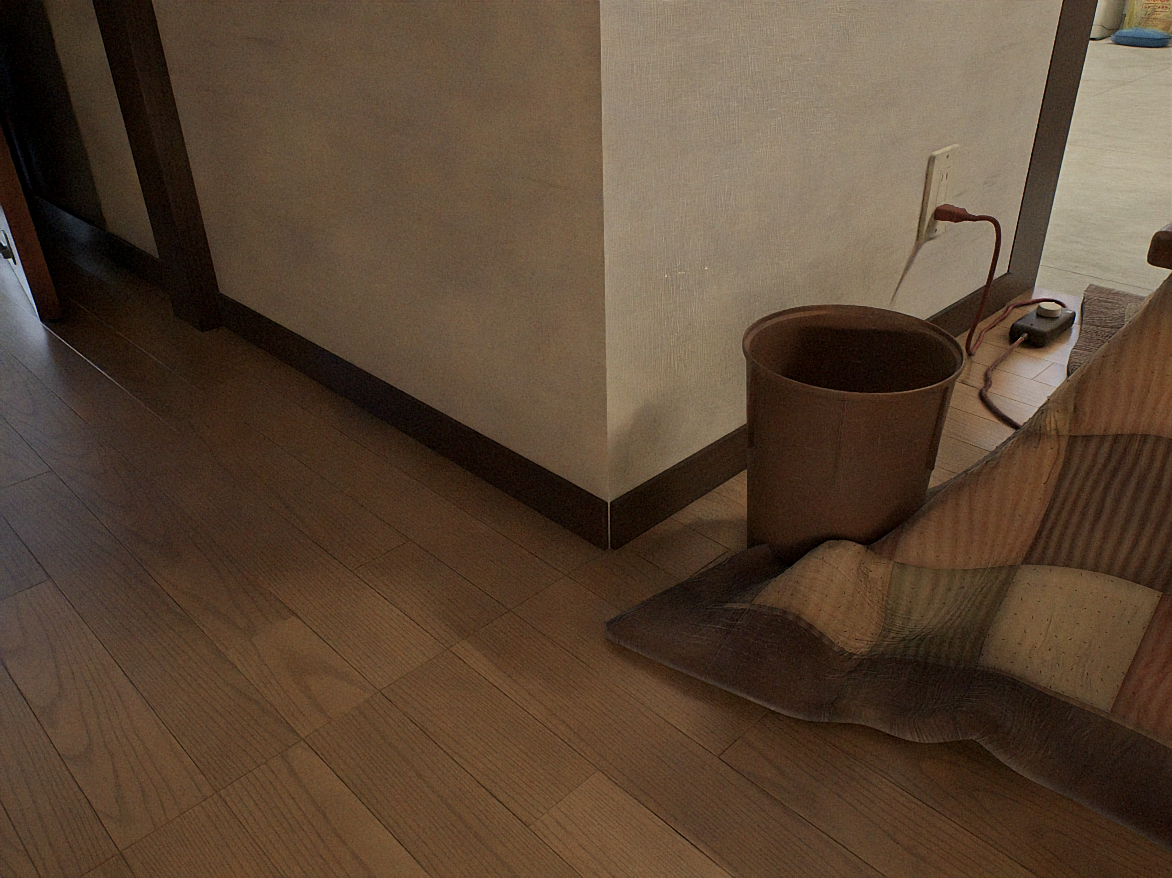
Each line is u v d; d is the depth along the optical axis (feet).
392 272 3.695
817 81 3.237
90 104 5.453
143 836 2.332
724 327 3.348
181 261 4.902
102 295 5.609
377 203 3.588
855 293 3.940
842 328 3.170
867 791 2.395
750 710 2.642
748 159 3.113
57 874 2.246
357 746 2.564
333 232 3.921
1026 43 4.268
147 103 4.491
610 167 2.676
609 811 2.362
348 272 3.953
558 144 2.751
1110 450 2.501
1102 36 19.749
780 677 2.629
